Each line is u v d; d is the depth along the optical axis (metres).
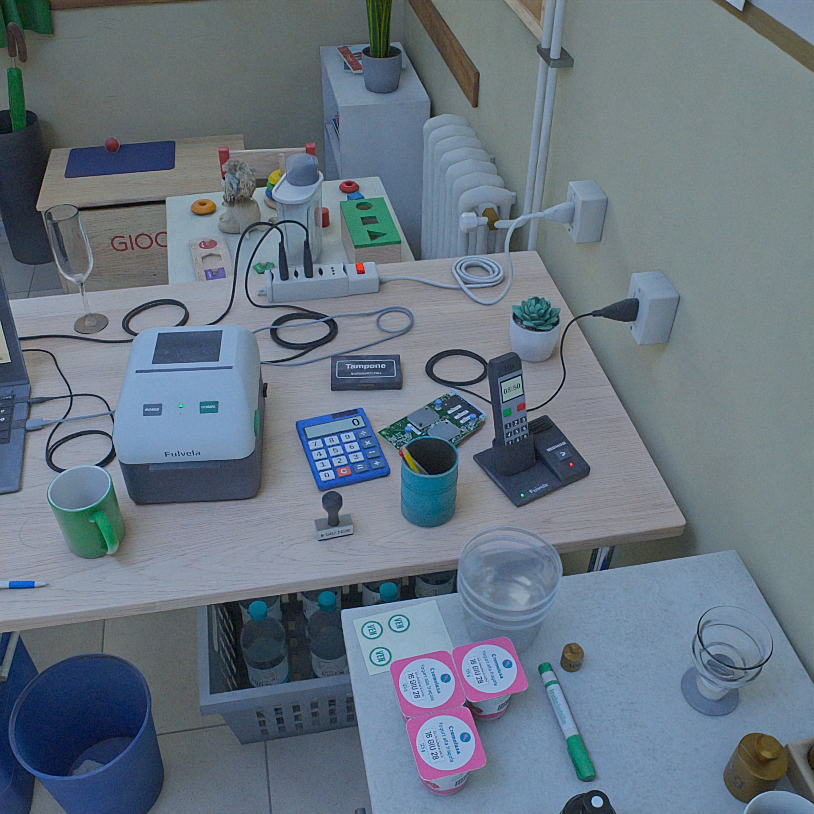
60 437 1.287
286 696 1.552
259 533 1.157
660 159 1.222
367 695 0.940
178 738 1.736
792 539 1.005
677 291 1.220
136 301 1.546
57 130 2.944
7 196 2.833
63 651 1.879
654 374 1.326
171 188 2.683
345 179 2.681
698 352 1.180
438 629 1.003
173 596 1.080
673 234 1.211
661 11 1.163
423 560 1.128
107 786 1.463
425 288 1.587
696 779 0.873
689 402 1.223
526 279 1.614
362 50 2.566
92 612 1.068
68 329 1.483
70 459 1.253
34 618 1.055
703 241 1.131
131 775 1.496
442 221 2.018
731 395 1.107
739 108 1.008
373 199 2.178
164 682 1.830
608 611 1.025
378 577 1.127
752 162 0.996
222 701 1.528
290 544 1.144
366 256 2.043
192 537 1.150
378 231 2.063
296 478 1.232
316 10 2.850
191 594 1.083
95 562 1.117
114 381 1.383
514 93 1.839
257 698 1.539
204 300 1.551
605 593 1.044
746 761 0.829
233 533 1.157
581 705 0.934
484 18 1.989
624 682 0.955
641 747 0.898
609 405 1.357
